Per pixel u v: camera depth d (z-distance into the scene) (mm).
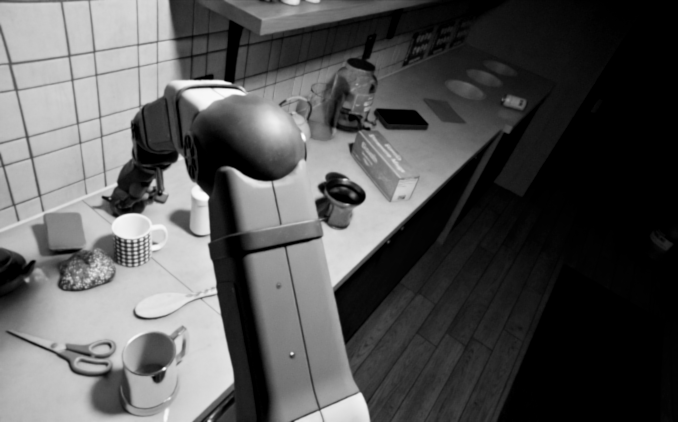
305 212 359
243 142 337
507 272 2750
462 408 1965
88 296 979
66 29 942
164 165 741
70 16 933
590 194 3800
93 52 1014
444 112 2205
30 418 782
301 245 352
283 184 354
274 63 1565
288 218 351
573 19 2846
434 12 2499
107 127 1147
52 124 1023
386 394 1929
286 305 338
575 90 2996
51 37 925
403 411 1888
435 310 2367
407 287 2447
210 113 350
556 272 2865
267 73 1565
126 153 1241
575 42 2889
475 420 1936
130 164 770
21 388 813
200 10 1191
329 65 1875
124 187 797
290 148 357
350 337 2108
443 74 2643
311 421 326
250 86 1524
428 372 2063
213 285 1078
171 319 983
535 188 3655
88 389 834
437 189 1673
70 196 1166
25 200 1071
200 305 1027
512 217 3240
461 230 2971
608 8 2731
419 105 2211
